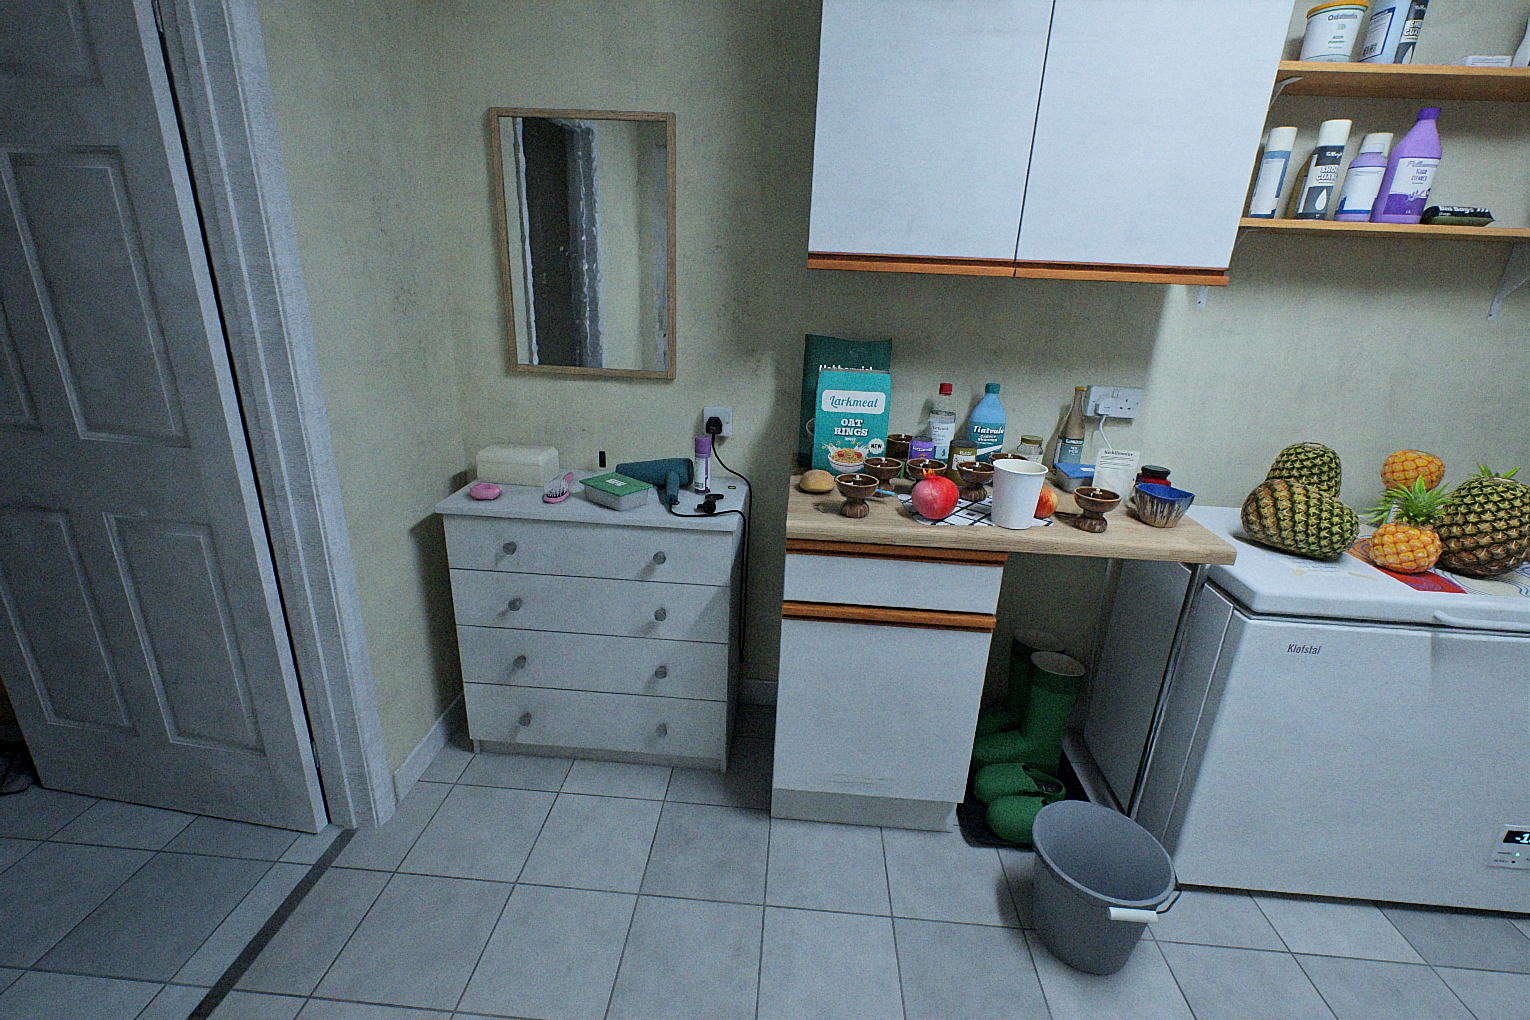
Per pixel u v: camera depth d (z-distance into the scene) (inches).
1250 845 64.82
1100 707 83.33
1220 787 62.94
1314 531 60.77
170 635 64.25
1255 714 60.22
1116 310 74.59
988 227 61.30
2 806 71.93
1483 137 67.11
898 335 77.00
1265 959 61.23
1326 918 65.46
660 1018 54.42
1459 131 67.09
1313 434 77.47
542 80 71.05
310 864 66.68
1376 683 58.46
